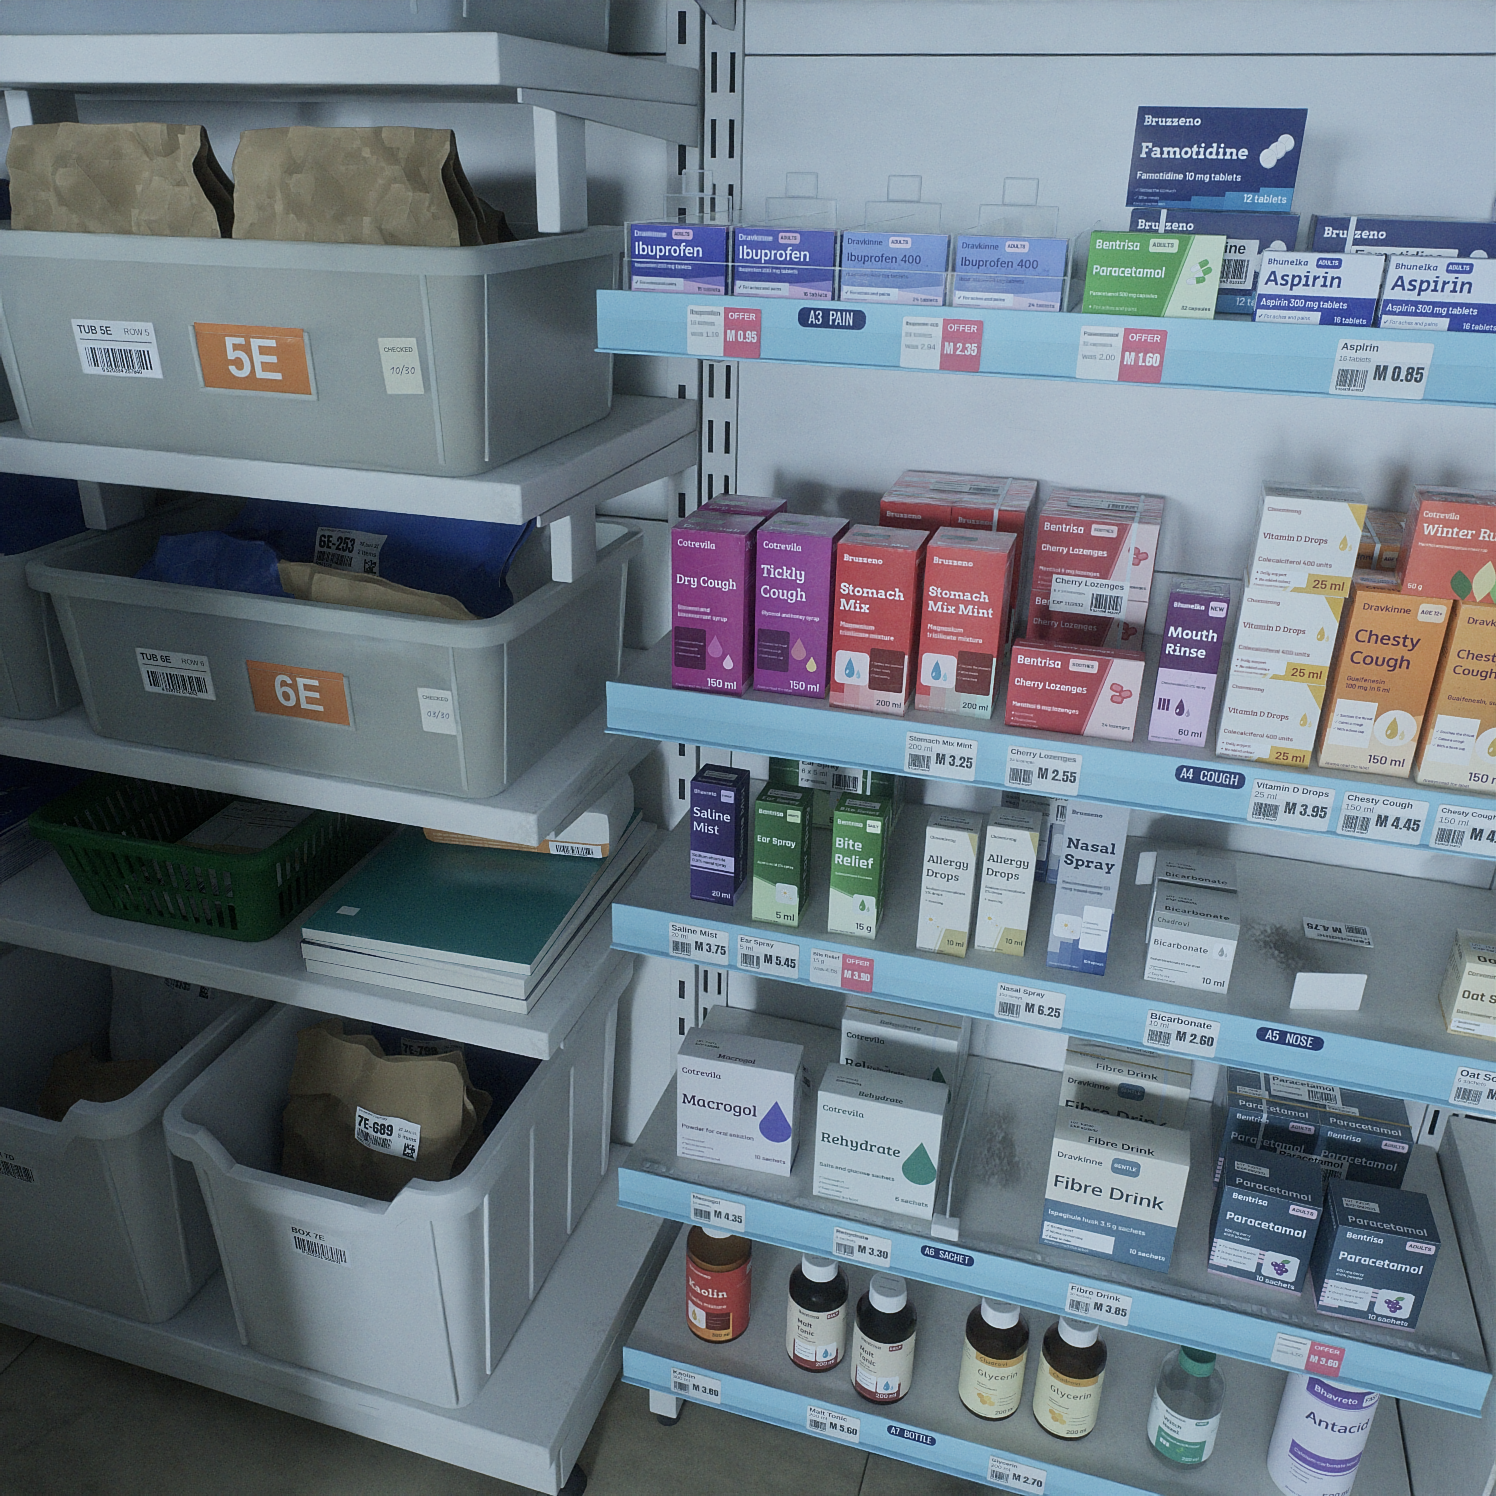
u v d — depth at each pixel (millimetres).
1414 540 854
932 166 1089
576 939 1199
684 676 1034
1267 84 998
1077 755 944
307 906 1254
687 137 1108
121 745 1105
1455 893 1171
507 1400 1281
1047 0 1019
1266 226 862
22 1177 1300
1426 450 1061
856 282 875
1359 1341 1078
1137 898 1153
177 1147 1187
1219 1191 1144
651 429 1121
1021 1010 1040
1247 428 1095
